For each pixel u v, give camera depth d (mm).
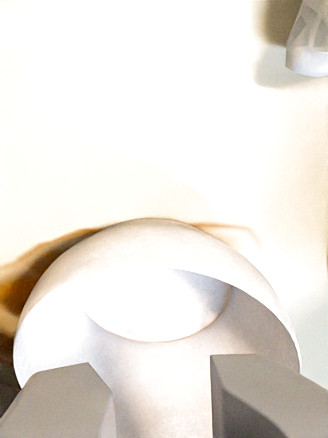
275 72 223
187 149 245
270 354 254
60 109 245
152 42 225
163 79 231
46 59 235
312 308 276
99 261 223
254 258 267
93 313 293
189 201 257
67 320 285
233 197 253
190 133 241
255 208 254
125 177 256
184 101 235
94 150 252
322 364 292
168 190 256
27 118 249
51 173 261
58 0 222
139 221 255
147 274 275
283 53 219
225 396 153
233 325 273
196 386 281
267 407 141
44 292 232
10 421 150
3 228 281
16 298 301
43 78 239
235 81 227
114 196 262
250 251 265
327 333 282
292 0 209
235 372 162
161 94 235
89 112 244
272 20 214
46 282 236
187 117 238
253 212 255
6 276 296
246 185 249
